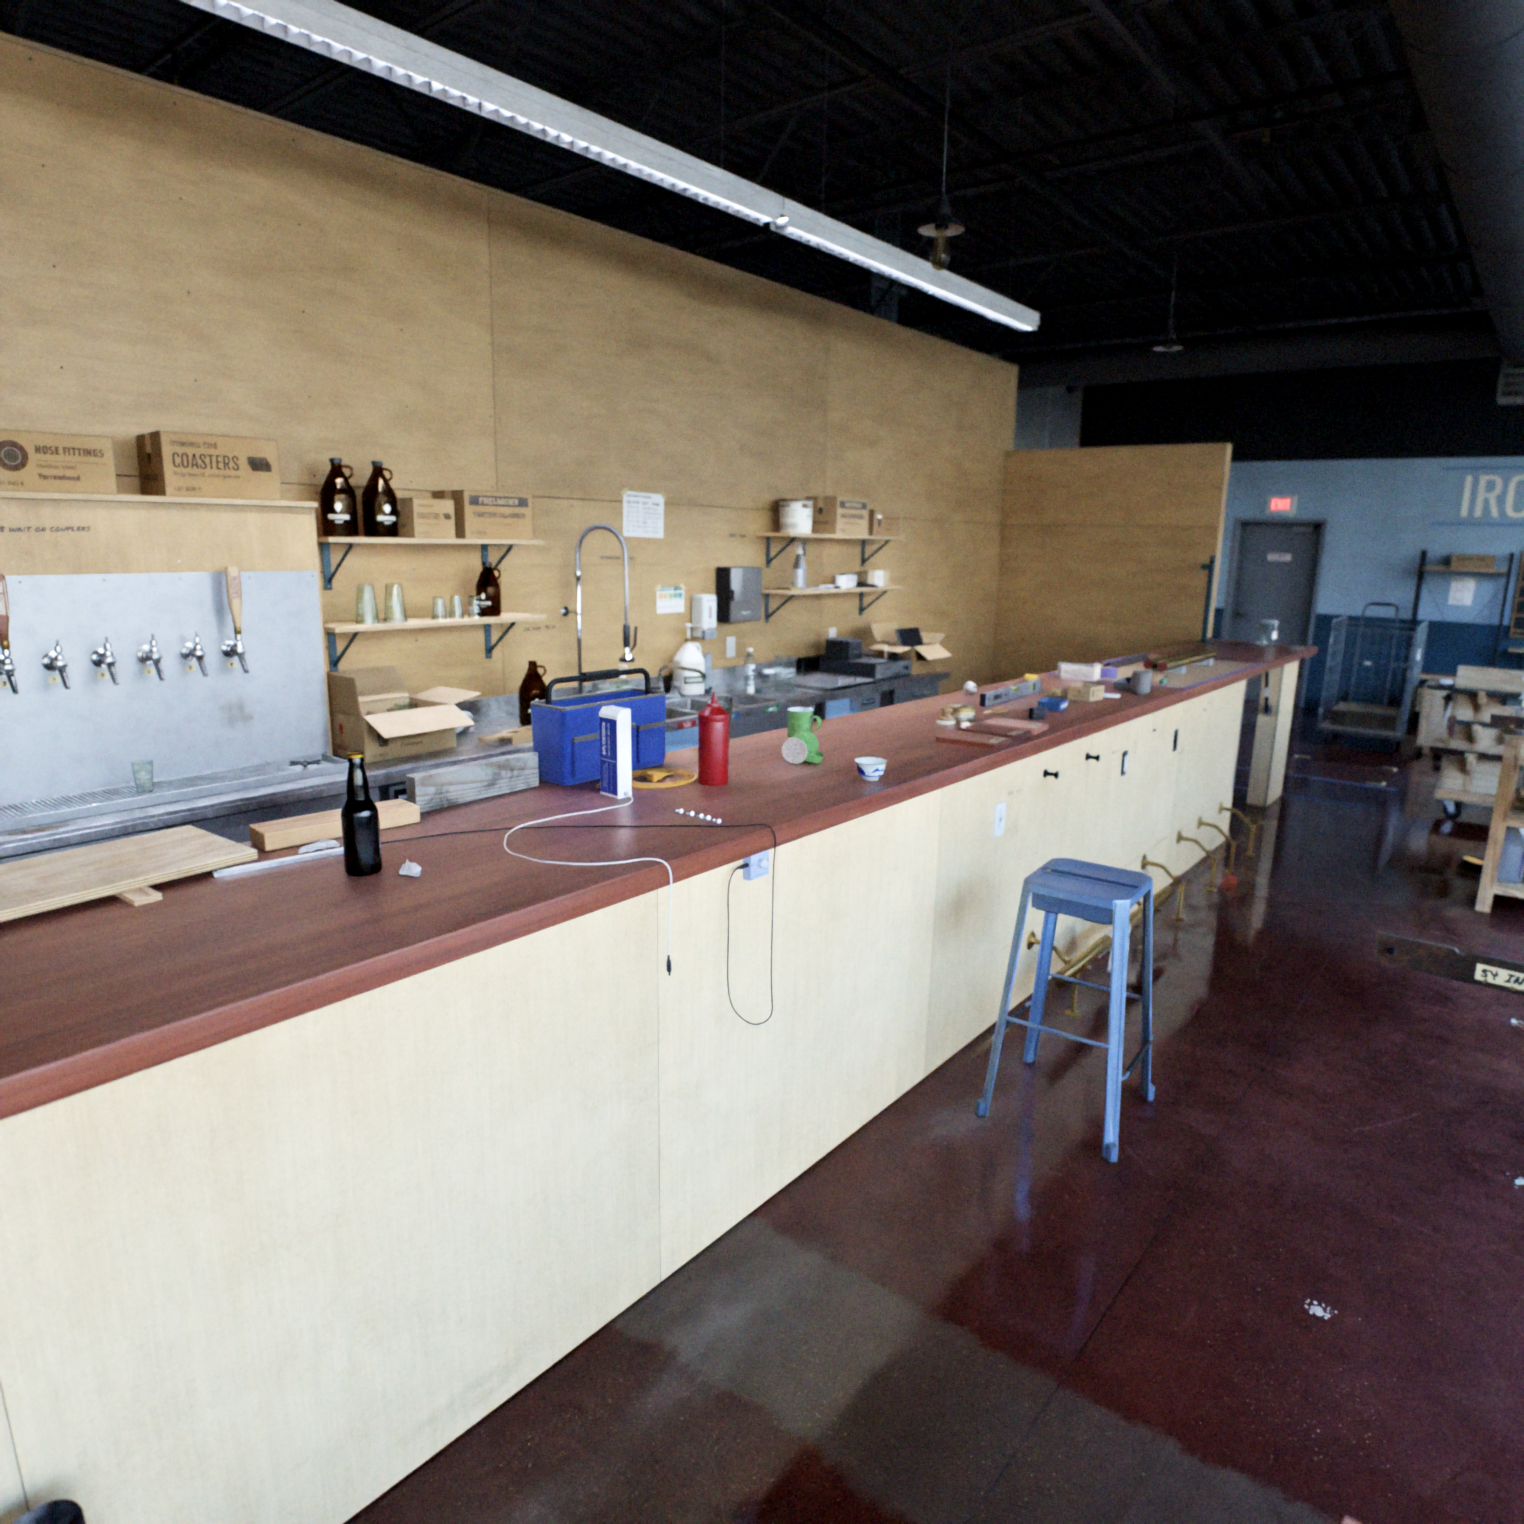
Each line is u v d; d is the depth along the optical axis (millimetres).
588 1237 2108
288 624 3398
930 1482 1833
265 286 3442
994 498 7899
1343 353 7907
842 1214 2587
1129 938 4472
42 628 2835
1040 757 3602
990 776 3299
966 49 4081
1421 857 5748
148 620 3053
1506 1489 1813
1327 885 5232
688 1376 2065
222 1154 1455
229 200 3306
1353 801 7037
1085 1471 1858
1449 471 10189
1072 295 10011
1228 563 11692
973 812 3241
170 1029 1265
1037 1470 1860
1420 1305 2281
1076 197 7098
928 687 6288
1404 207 6882
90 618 2928
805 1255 2433
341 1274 1644
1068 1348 2155
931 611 7392
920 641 6471
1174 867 5222
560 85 5536
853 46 3895
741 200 3759
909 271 4702
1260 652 6335
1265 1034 3594
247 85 5507
